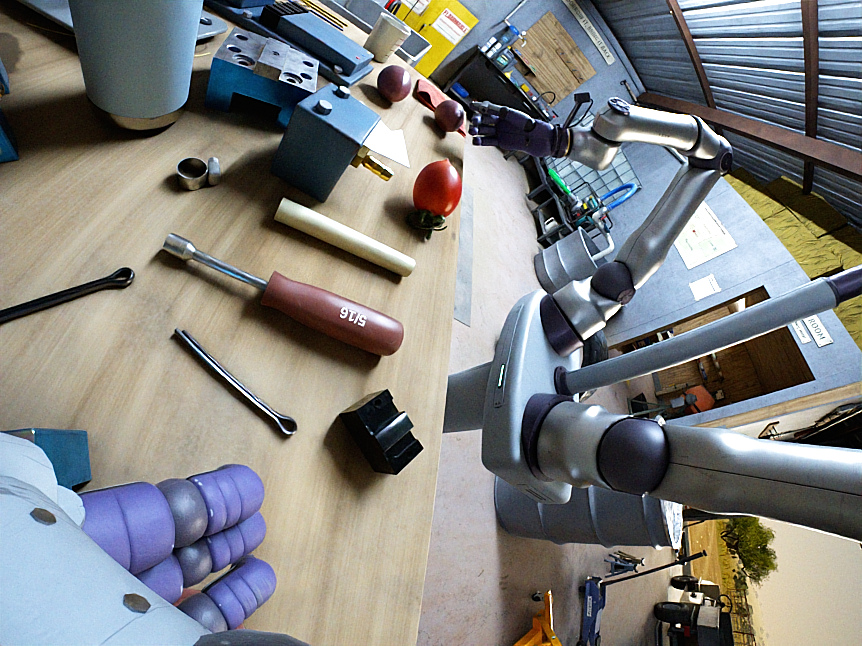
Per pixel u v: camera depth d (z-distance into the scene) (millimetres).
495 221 2701
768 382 3283
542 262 2813
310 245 223
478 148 3391
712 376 4724
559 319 607
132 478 93
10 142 77
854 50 650
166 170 158
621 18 2247
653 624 2062
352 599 132
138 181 141
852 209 1217
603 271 589
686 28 1613
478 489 1326
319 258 224
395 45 446
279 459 149
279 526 131
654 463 269
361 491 172
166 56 113
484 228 2475
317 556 135
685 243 2601
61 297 92
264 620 99
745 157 2199
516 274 2527
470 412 663
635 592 2010
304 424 168
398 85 376
